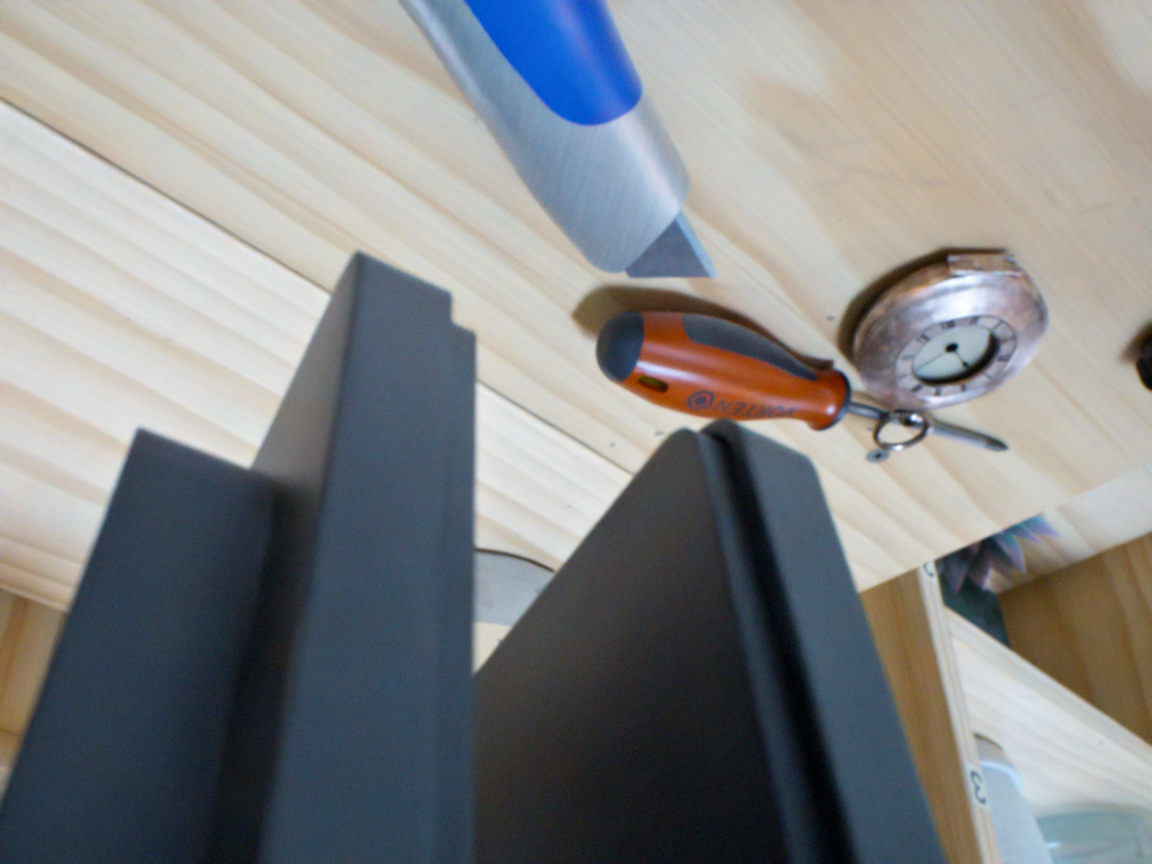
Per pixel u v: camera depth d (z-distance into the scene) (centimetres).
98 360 32.2
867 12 22.0
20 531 40.3
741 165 25.4
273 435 6.0
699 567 5.3
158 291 29.8
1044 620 105.1
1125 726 95.7
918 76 23.2
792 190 25.9
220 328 30.9
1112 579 101.1
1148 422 32.2
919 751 47.7
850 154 25.0
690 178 25.8
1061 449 33.5
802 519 5.5
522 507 37.6
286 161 26.0
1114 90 23.1
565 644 6.5
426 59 23.5
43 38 23.4
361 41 23.2
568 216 24.7
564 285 28.9
